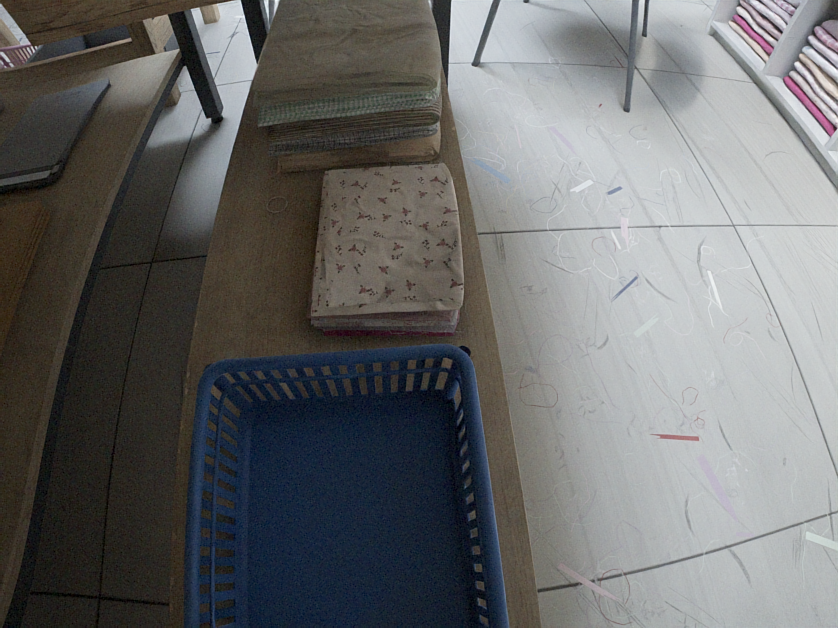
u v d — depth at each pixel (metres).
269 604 0.371
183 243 0.861
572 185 0.939
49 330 0.513
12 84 0.941
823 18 0.977
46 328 0.514
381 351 0.395
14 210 0.581
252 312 0.528
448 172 0.570
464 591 0.381
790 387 0.708
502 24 1.304
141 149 0.744
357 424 0.460
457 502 0.422
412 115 0.595
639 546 0.591
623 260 0.842
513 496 0.427
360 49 0.553
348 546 0.400
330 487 0.428
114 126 0.726
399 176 0.566
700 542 0.588
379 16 0.601
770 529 0.588
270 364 0.389
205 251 0.850
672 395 0.707
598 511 0.619
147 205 0.917
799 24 0.994
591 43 1.264
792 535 0.580
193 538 0.314
